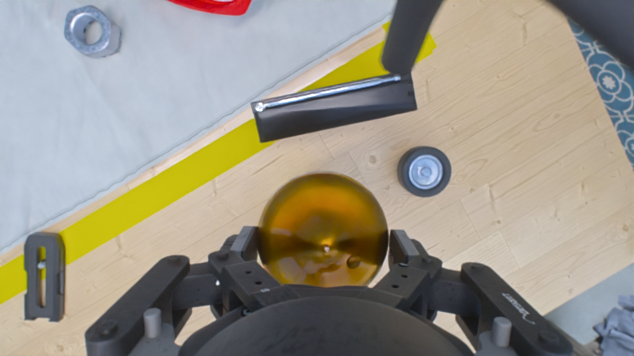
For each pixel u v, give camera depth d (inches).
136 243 19.26
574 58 19.43
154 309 4.85
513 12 18.89
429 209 20.06
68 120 18.16
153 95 18.26
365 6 18.34
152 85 18.20
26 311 18.85
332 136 19.16
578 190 20.47
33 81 17.81
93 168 18.56
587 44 18.78
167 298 5.46
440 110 19.34
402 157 18.41
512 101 19.53
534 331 4.57
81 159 18.46
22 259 18.98
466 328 6.02
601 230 20.90
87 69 17.64
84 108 18.09
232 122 18.73
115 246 19.21
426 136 19.49
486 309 5.38
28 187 18.48
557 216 20.60
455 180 19.93
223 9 16.01
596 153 20.24
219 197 19.21
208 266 6.41
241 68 18.36
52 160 18.38
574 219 20.70
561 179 20.32
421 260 6.46
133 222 19.09
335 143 19.22
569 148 20.10
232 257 6.41
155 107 18.35
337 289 5.54
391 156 19.51
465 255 20.56
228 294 5.58
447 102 19.31
